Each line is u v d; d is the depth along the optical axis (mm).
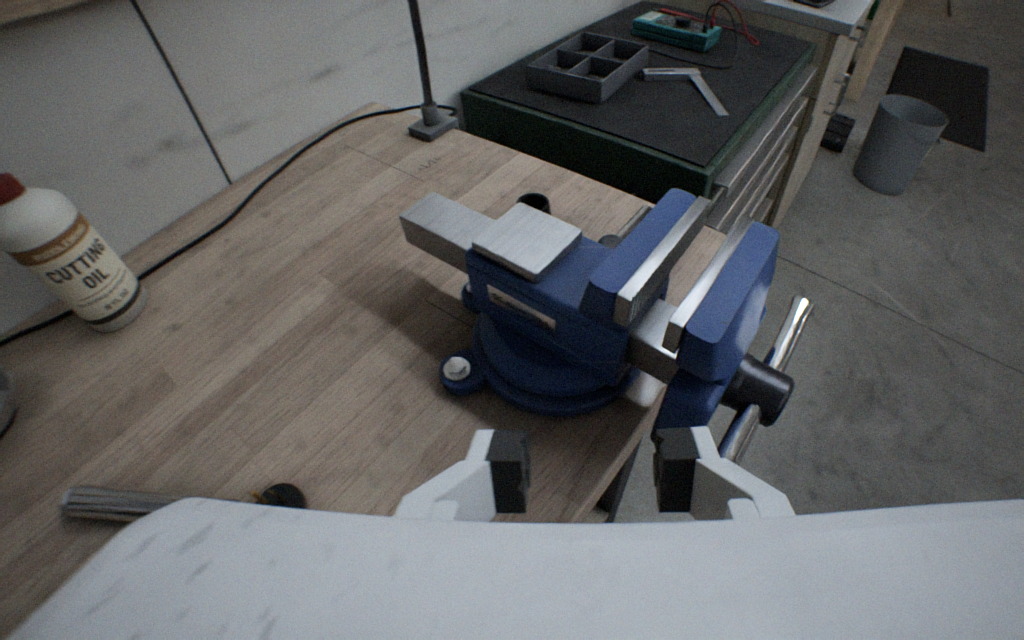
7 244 347
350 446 362
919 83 2753
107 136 463
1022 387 1325
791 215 1888
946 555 70
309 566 80
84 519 323
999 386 1333
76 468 350
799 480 1203
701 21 1039
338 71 662
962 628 59
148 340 437
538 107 771
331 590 75
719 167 676
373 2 648
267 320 447
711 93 785
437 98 846
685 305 241
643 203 533
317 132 675
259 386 399
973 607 61
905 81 2767
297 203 564
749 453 1264
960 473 1169
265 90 588
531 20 937
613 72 764
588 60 818
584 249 350
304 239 520
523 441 133
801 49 946
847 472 1204
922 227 1831
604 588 74
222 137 571
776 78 842
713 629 65
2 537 315
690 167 657
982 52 3145
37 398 396
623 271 258
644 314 316
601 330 308
